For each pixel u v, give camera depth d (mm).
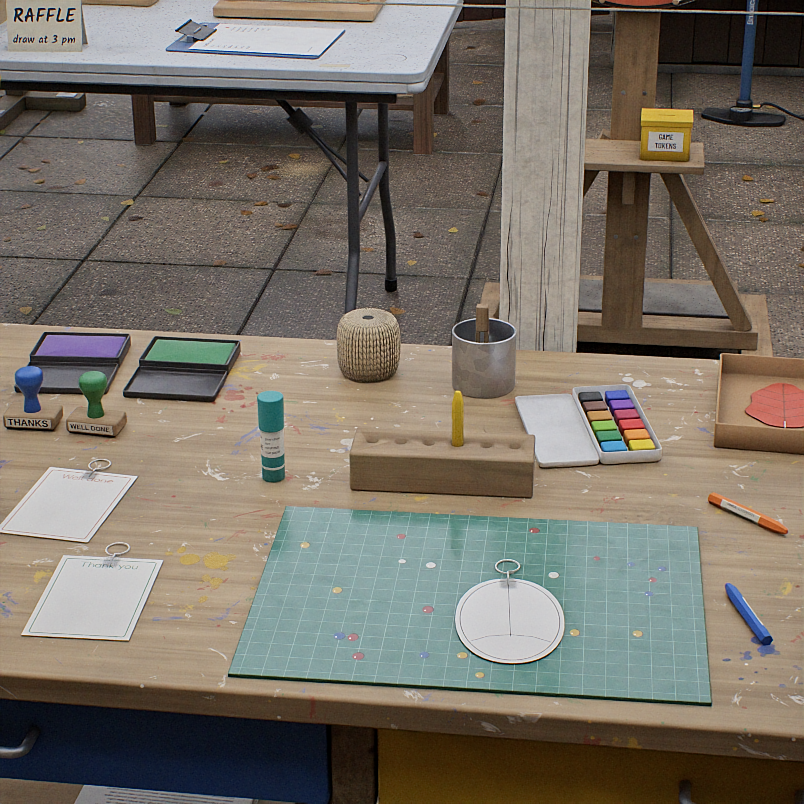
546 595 1642
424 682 1522
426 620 1609
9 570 1700
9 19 3513
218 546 1738
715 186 4999
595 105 5725
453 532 1752
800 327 4098
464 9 6579
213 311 4207
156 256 4536
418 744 1564
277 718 1526
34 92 5741
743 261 4476
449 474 1817
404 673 1534
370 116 5632
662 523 1773
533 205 2119
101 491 1837
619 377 2084
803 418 1970
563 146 2081
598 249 4560
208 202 4906
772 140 5376
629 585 1661
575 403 2004
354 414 2000
